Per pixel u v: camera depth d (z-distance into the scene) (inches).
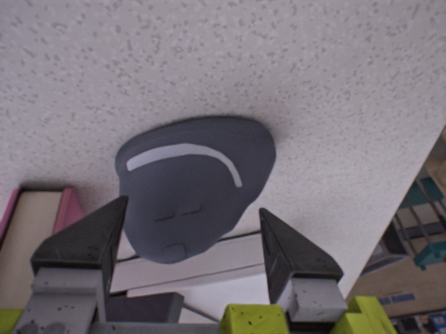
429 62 6.53
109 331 4.05
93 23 4.96
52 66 5.51
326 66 6.28
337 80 6.63
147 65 5.74
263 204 11.14
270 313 4.18
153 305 12.33
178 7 4.92
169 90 6.30
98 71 5.71
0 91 5.81
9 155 7.31
